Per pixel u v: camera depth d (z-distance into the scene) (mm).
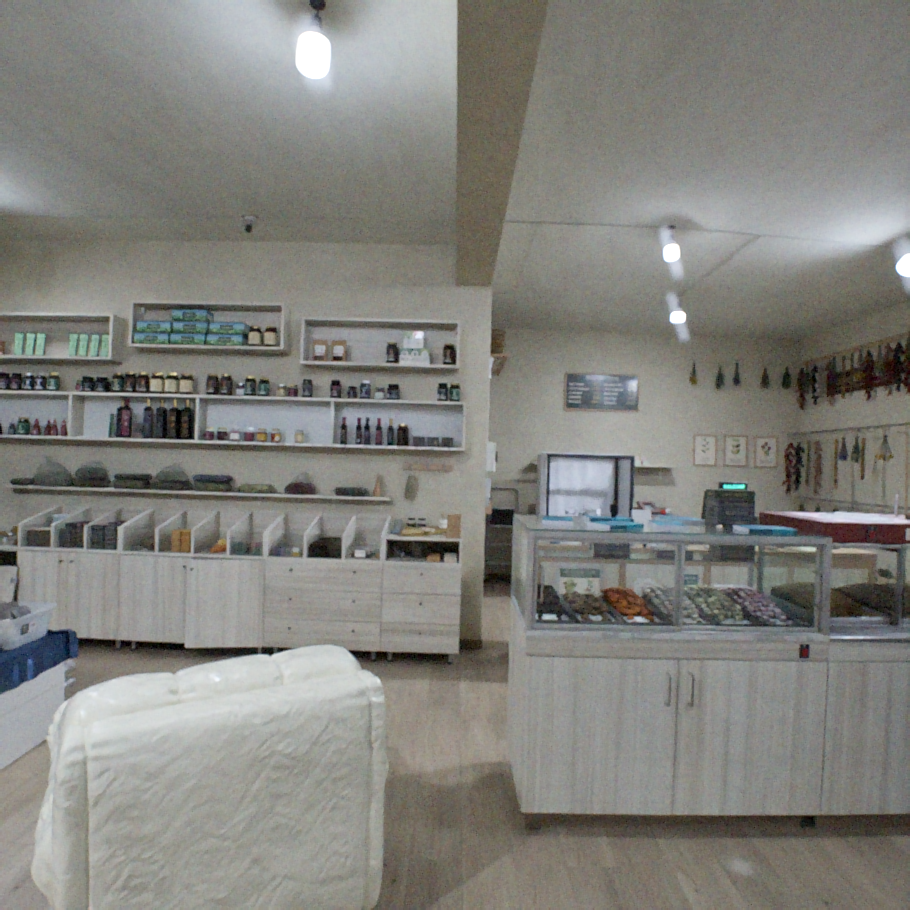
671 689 2136
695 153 2989
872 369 5735
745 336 7072
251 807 1423
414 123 2814
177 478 4268
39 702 2663
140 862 1269
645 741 2134
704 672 2136
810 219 3707
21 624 2611
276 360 4424
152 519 4350
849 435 6145
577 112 2679
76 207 3843
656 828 2197
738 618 2316
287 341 4376
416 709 3256
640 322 6588
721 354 7102
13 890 1736
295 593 3937
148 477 4336
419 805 2326
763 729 2132
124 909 1248
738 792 2129
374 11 2088
